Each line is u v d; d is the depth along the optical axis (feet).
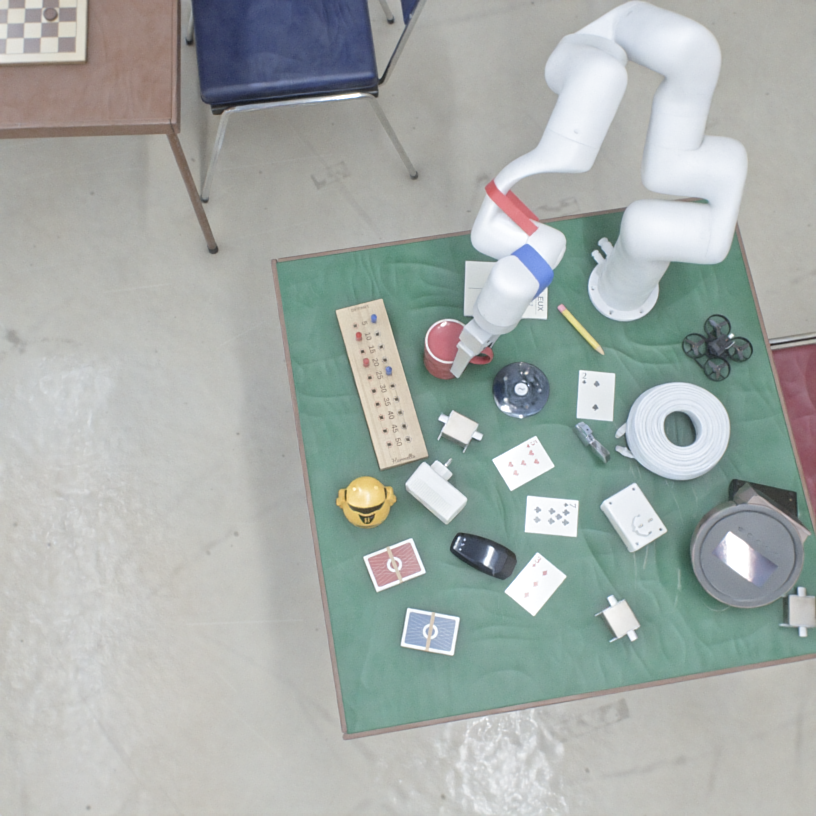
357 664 6.315
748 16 10.103
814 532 6.558
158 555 8.799
